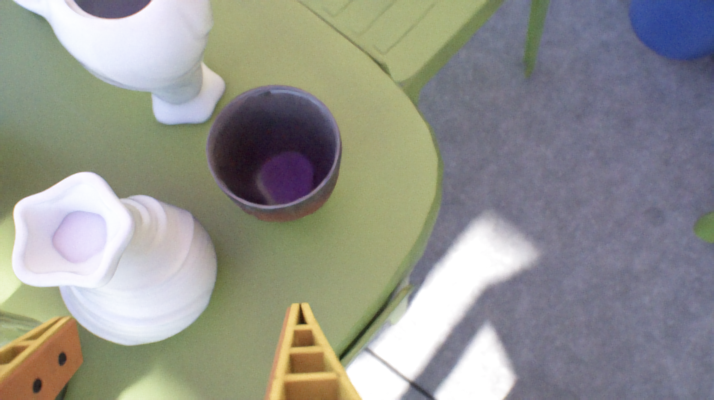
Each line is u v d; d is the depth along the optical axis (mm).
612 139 1165
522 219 1111
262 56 413
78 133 394
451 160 1153
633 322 1045
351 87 404
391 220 371
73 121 397
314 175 369
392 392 1009
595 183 1134
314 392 105
